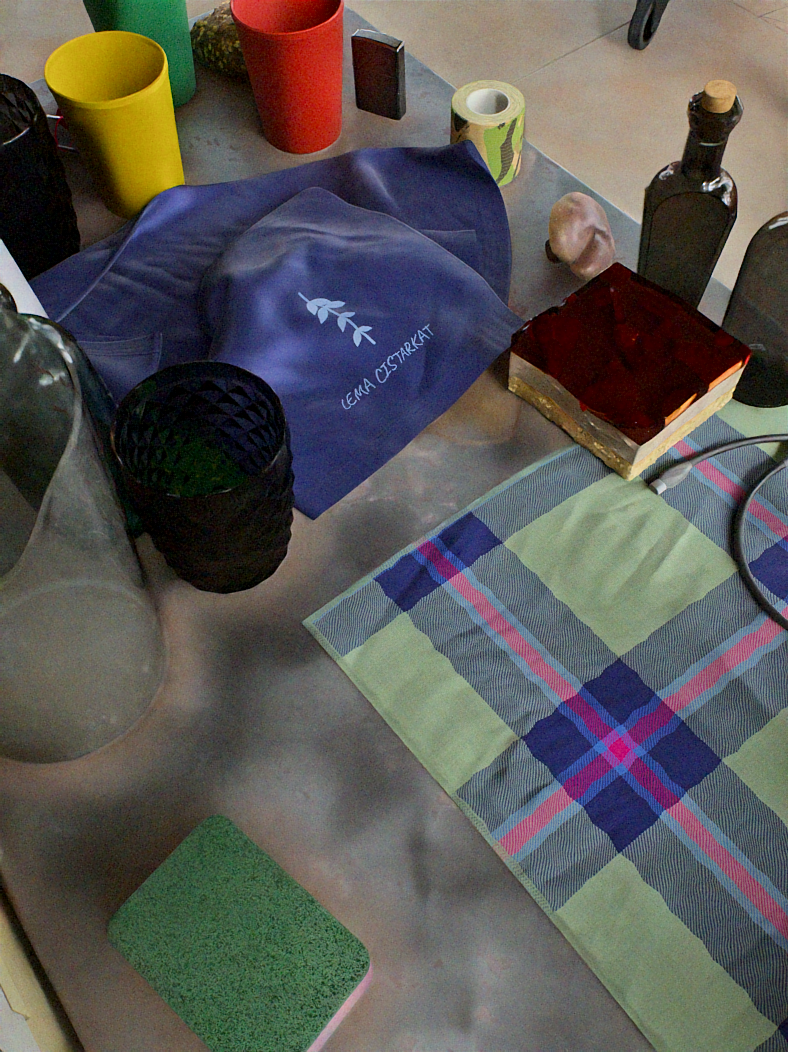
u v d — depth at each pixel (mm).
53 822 465
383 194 679
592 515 554
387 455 578
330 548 546
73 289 639
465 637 513
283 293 611
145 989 425
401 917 439
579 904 440
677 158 1956
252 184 715
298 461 574
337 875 449
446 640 512
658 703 491
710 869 447
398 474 573
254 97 775
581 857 450
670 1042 410
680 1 2254
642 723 485
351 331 608
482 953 430
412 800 467
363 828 460
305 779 474
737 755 475
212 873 419
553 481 567
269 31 717
